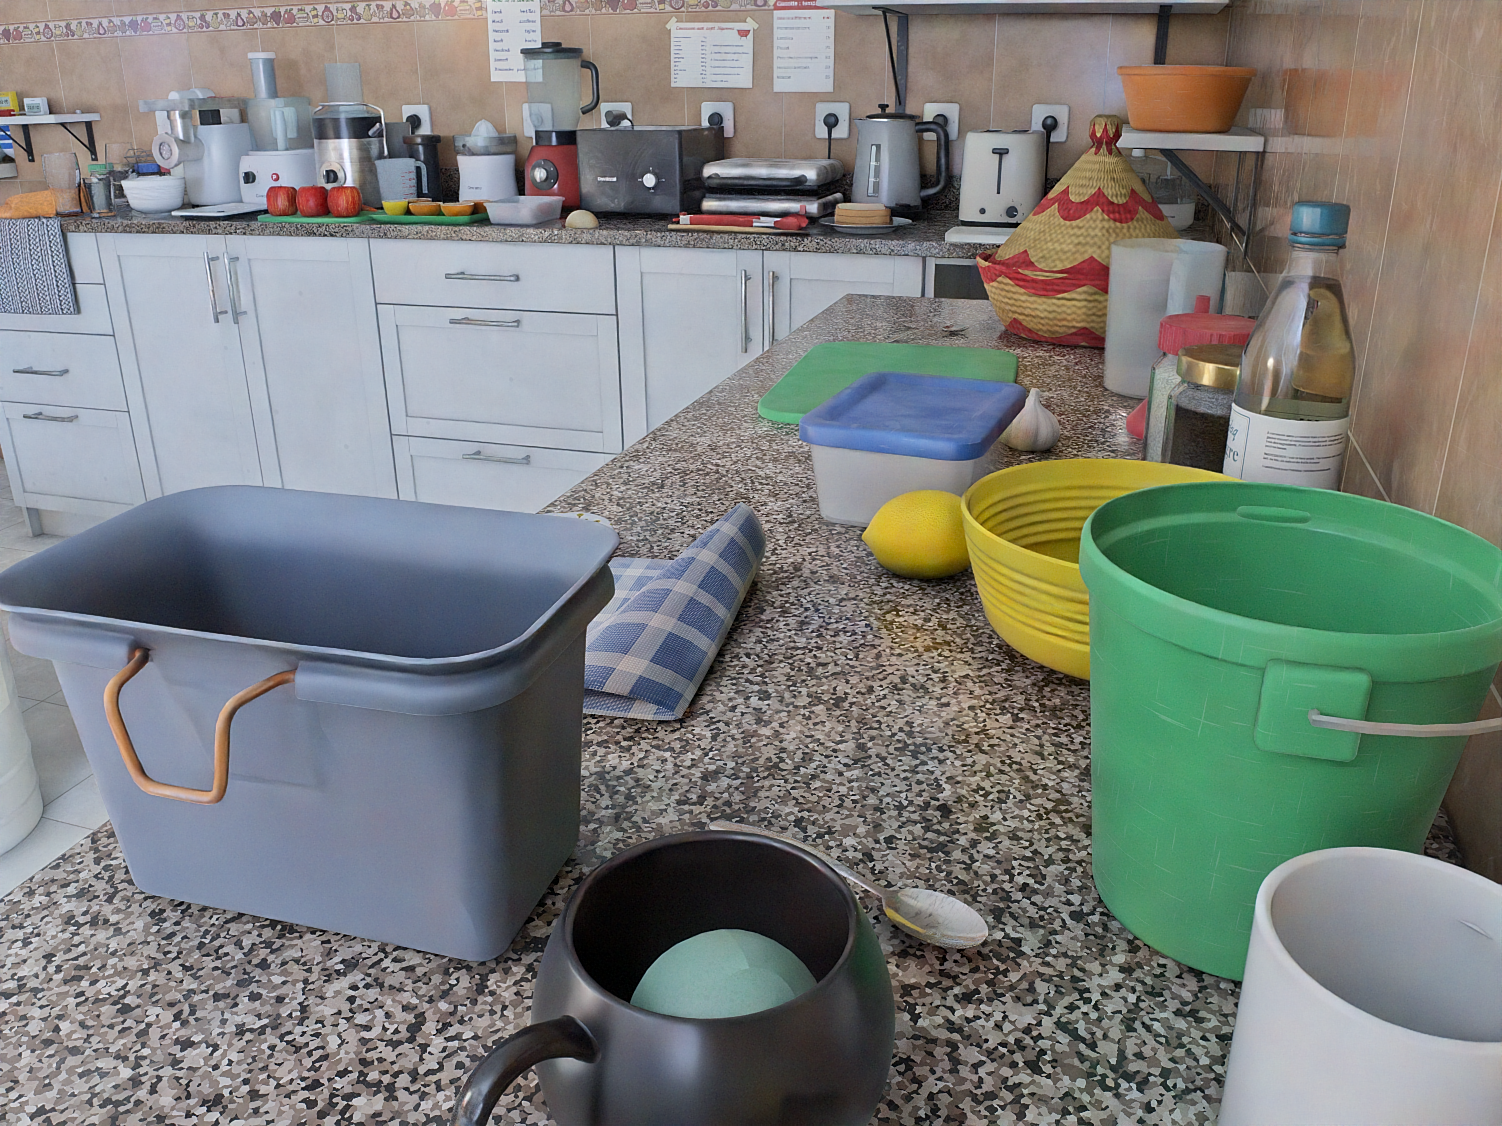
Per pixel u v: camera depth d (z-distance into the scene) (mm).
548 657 394
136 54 3291
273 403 2864
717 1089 295
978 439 797
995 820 517
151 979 422
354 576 489
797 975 324
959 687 630
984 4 2316
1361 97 915
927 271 2297
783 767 558
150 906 460
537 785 440
